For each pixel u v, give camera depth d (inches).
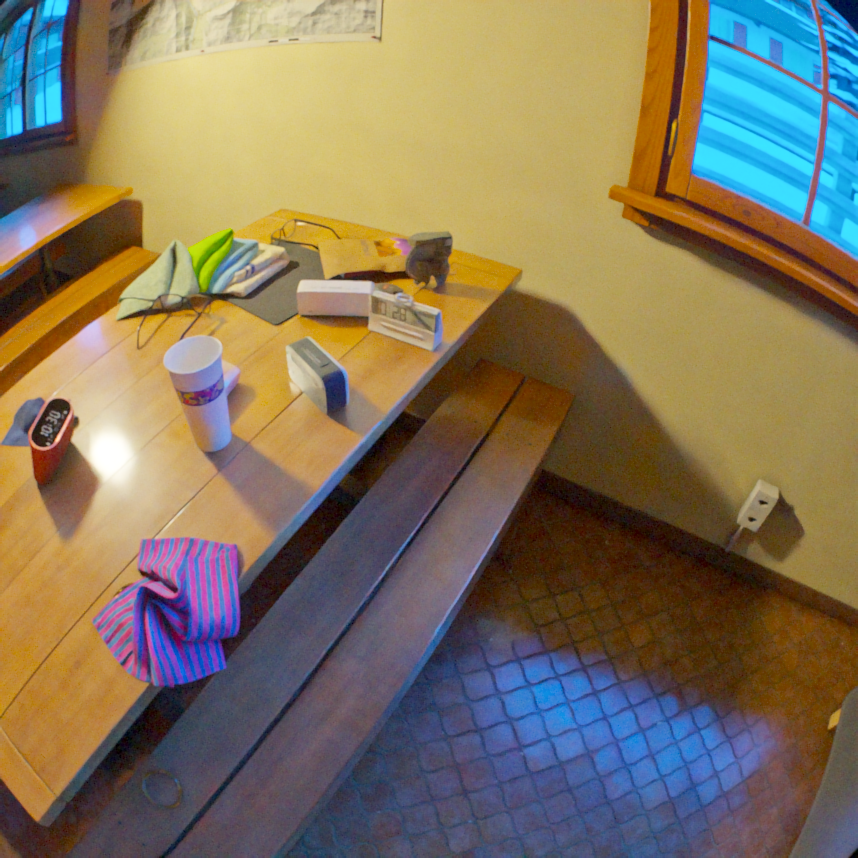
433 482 48.21
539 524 67.60
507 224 51.76
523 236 51.73
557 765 46.16
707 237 40.61
